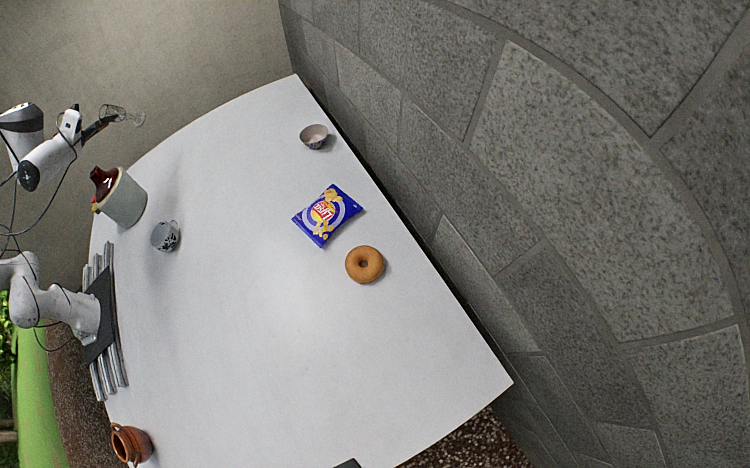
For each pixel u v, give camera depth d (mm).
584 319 323
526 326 487
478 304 650
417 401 497
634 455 274
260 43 994
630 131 159
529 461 989
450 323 575
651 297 204
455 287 741
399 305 582
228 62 966
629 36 105
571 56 165
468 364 539
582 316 325
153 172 676
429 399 501
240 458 384
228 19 739
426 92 388
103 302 411
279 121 804
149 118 842
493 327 634
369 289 590
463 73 296
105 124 262
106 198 419
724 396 101
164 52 618
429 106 405
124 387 361
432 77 352
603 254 250
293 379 487
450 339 560
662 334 199
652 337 215
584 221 257
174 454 333
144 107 763
